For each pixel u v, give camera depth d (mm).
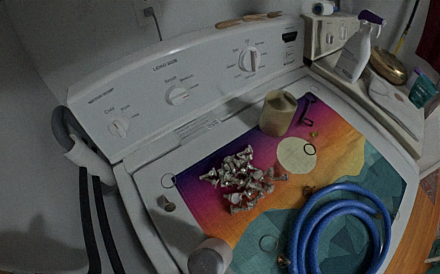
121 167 320
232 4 473
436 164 519
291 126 380
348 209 242
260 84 465
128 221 424
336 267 193
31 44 187
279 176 308
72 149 248
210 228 254
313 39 517
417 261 550
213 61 349
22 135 151
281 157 333
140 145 343
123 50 382
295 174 310
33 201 127
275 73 488
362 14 339
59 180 219
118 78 253
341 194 277
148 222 258
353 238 220
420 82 386
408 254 644
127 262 270
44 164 192
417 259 563
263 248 231
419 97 416
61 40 245
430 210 811
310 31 504
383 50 546
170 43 297
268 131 355
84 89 226
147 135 347
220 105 421
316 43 536
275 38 413
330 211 259
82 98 227
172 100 315
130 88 276
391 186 271
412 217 848
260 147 348
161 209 272
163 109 339
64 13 209
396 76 485
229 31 334
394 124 389
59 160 248
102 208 273
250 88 451
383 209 216
